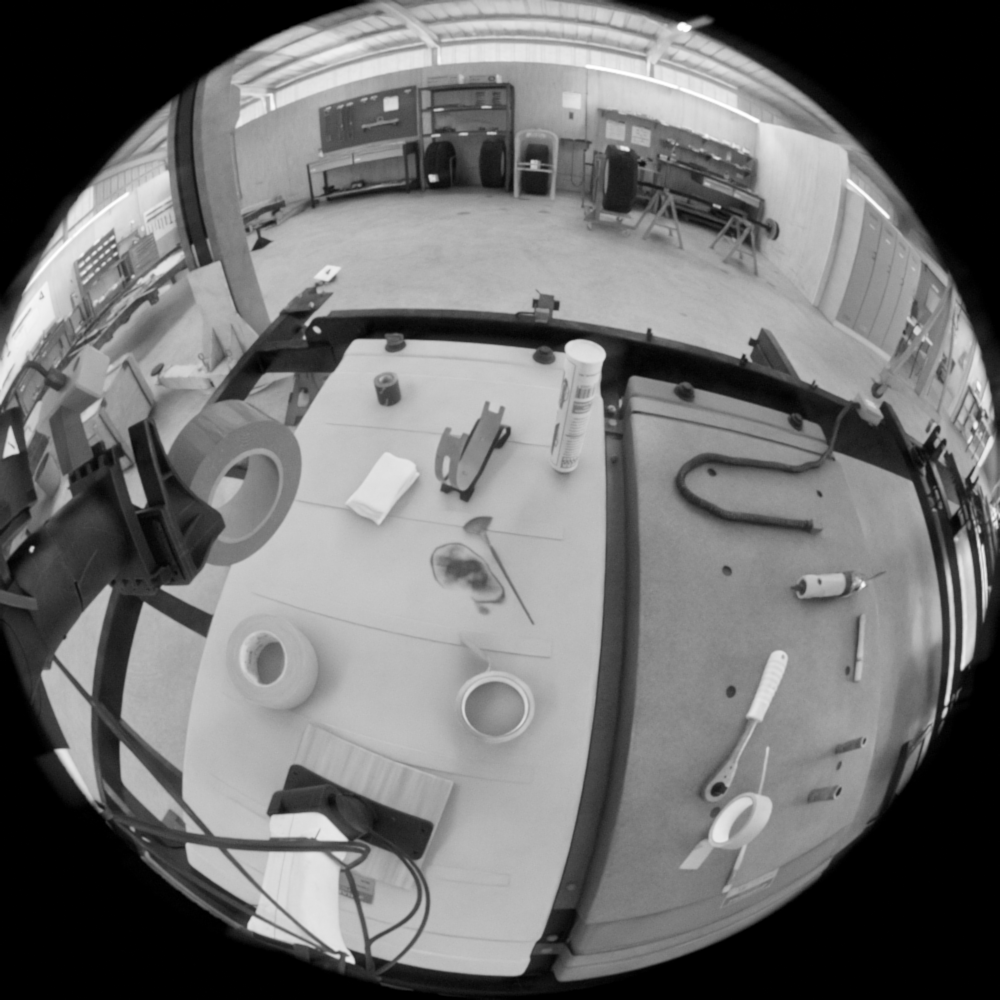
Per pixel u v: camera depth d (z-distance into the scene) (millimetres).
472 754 421
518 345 953
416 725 442
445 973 153
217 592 1103
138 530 154
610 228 3157
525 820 363
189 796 302
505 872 310
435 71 2642
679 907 216
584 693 468
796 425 760
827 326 2483
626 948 165
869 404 757
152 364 2039
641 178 3709
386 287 2252
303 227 3618
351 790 368
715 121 2515
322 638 504
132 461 1428
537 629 521
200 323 2293
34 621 51
